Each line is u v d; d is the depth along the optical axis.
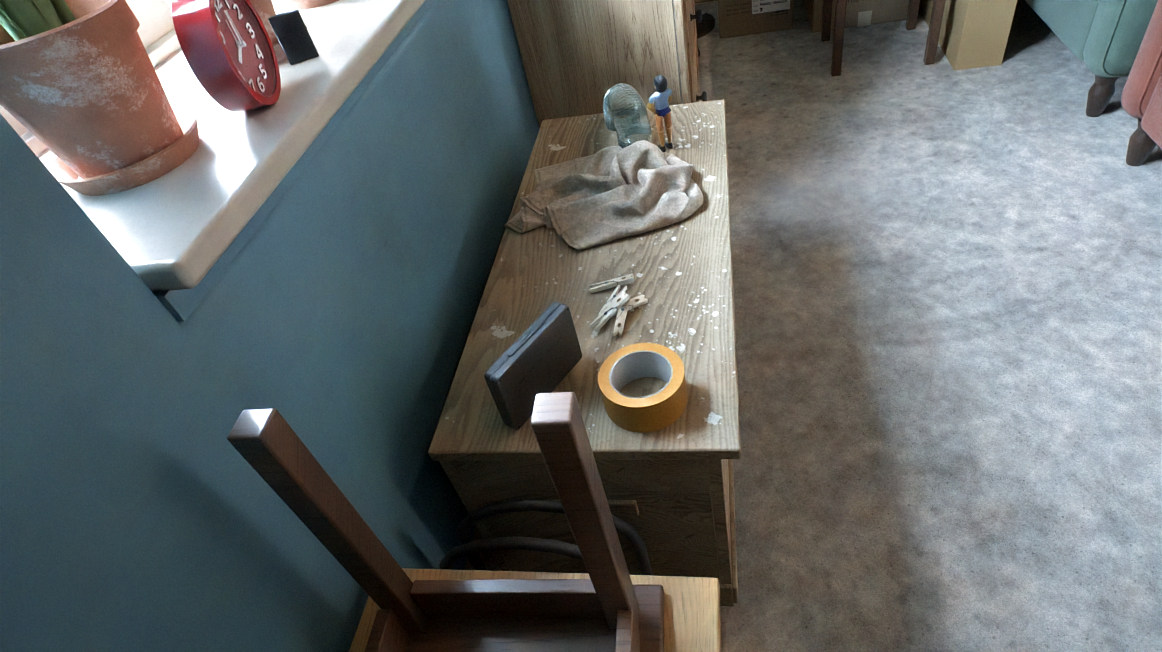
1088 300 1.460
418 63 1.081
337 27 0.940
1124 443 1.215
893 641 1.049
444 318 1.132
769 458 1.320
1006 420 1.288
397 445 0.958
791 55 2.554
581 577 0.788
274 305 0.717
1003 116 2.012
